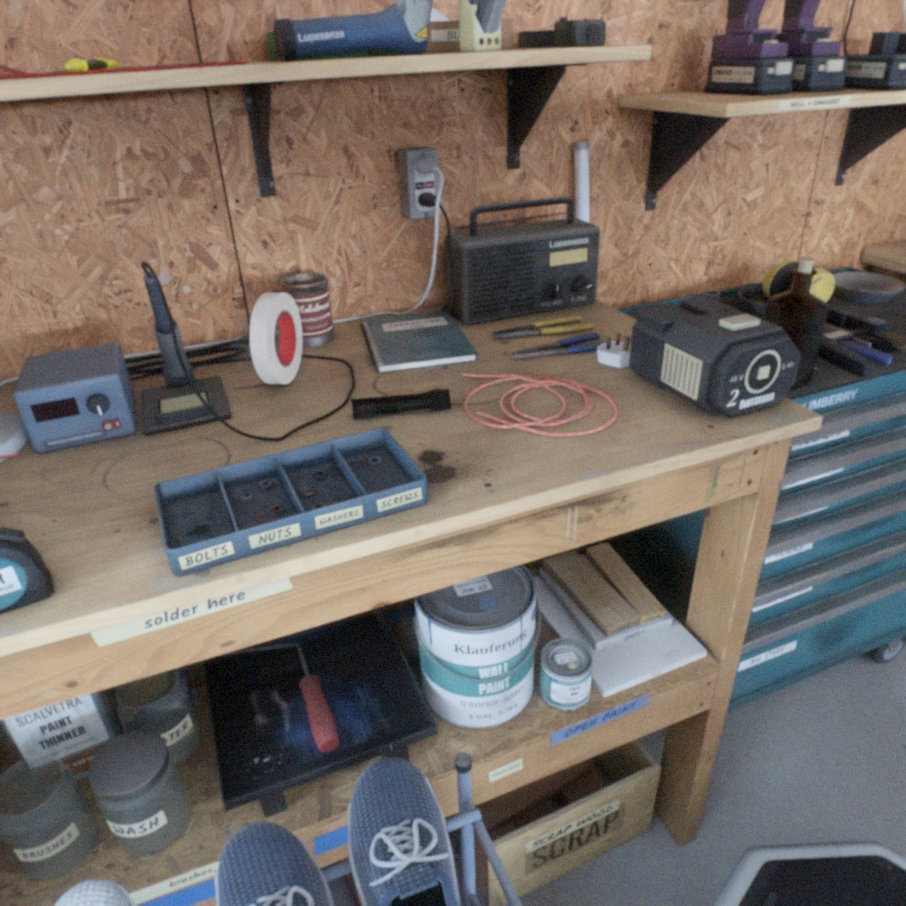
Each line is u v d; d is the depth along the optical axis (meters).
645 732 1.088
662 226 1.407
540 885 1.279
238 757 0.928
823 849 1.064
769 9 1.279
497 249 1.140
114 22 0.929
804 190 1.503
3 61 0.903
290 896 0.633
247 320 1.179
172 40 0.962
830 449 1.168
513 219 1.211
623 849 1.335
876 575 1.421
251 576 0.654
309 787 0.929
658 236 1.415
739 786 1.437
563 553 1.252
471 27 0.897
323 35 0.834
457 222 1.241
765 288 1.432
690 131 1.223
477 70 1.135
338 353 1.108
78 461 0.844
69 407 0.850
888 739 1.515
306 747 0.933
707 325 0.870
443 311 1.227
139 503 0.759
